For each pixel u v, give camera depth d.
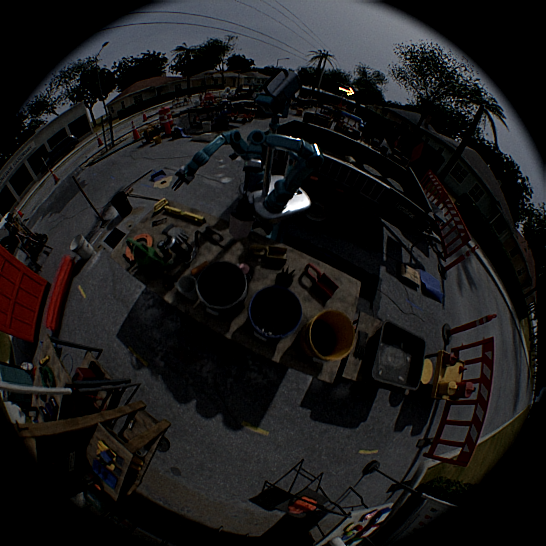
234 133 0.735
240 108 5.348
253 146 0.539
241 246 1.179
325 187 1.755
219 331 0.916
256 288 1.055
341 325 0.854
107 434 0.468
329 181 1.837
